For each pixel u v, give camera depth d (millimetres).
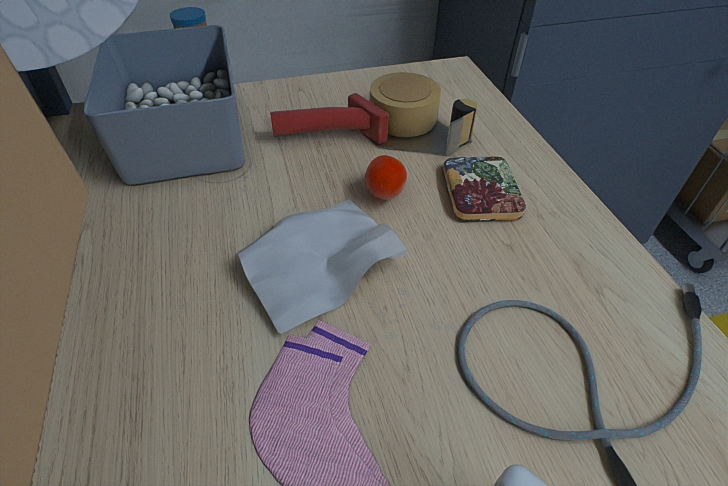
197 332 464
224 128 585
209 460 382
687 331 470
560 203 600
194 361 443
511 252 541
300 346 449
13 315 139
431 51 1452
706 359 449
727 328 1539
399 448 390
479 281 511
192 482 370
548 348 455
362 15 1320
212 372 435
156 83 732
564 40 1005
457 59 872
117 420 404
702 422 407
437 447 390
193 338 460
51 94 704
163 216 577
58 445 389
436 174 638
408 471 377
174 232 559
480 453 387
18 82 173
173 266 522
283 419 400
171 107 547
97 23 322
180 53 713
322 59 1379
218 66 740
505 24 1040
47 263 165
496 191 581
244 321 474
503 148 681
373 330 468
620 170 1361
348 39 1358
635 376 436
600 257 537
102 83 615
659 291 504
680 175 1454
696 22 1062
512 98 1077
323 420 400
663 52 1098
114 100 650
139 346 453
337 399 415
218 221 572
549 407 415
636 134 1271
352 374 432
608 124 1217
